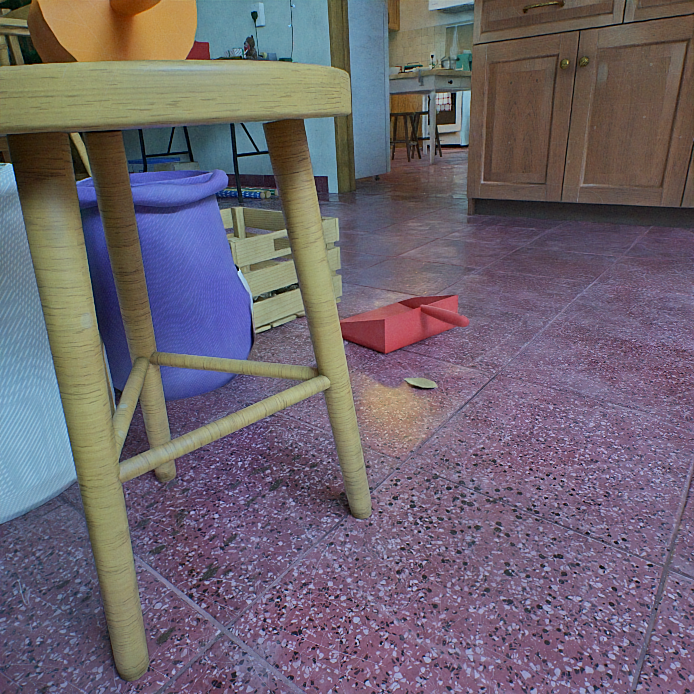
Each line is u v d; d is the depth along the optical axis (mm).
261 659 443
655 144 1759
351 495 574
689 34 1607
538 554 528
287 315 1168
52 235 317
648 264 1447
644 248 1608
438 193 2966
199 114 273
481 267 1512
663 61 1669
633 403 783
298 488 644
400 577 511
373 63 3472
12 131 260
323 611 480
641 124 1764
